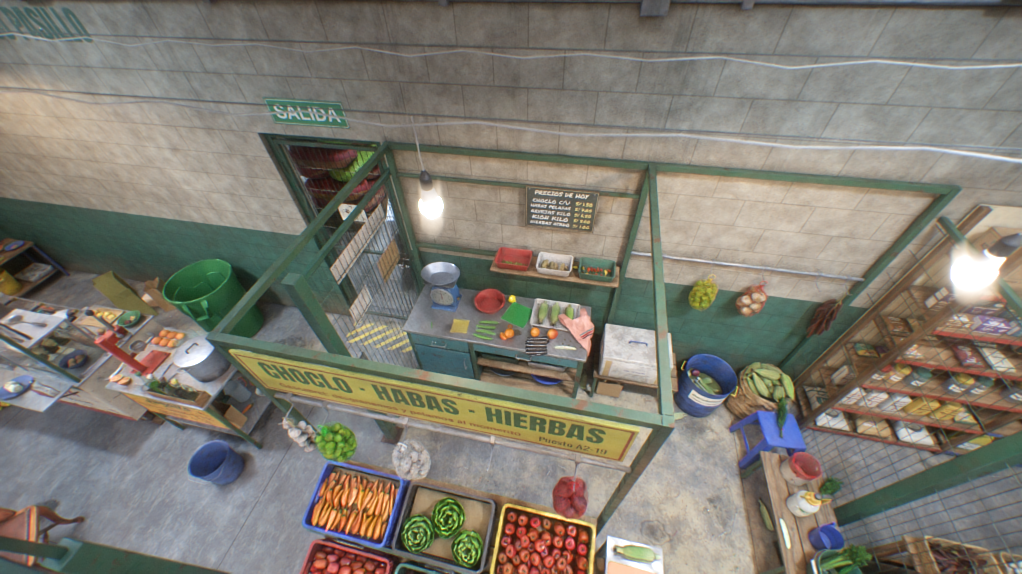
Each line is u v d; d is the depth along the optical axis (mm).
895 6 1625
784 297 2884
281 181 3146
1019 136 1857
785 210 2386
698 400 3295
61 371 2850
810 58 1814
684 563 2781
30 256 5060
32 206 4251
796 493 2577
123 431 3613
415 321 3289
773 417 3031
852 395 2684
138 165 3383
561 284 3310
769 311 3017
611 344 3245
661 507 3030
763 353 3388
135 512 3136
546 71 2106
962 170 2015
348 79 2387
